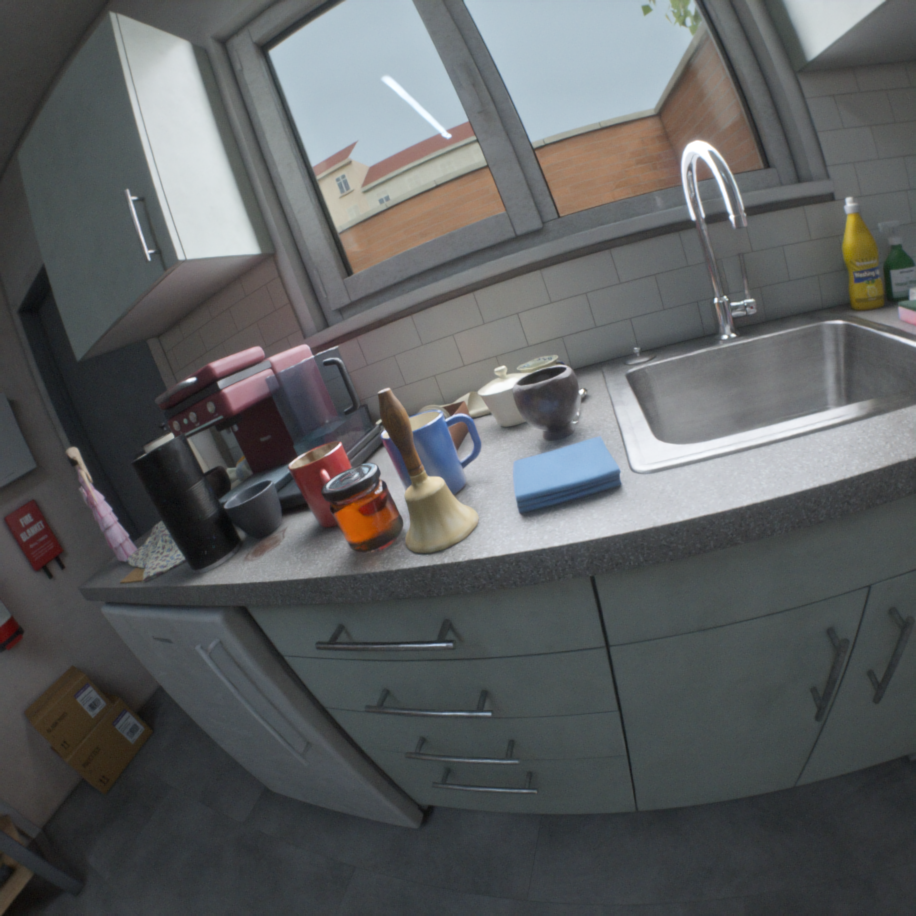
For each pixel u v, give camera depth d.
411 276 0.931
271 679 0.622
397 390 1.007
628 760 0.552
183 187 0.666
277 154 0.854
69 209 0.664
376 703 0.614
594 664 0.458
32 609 1.269
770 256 0.661
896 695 0.367
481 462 0.589
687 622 0.400
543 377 0.595
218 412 0.648
